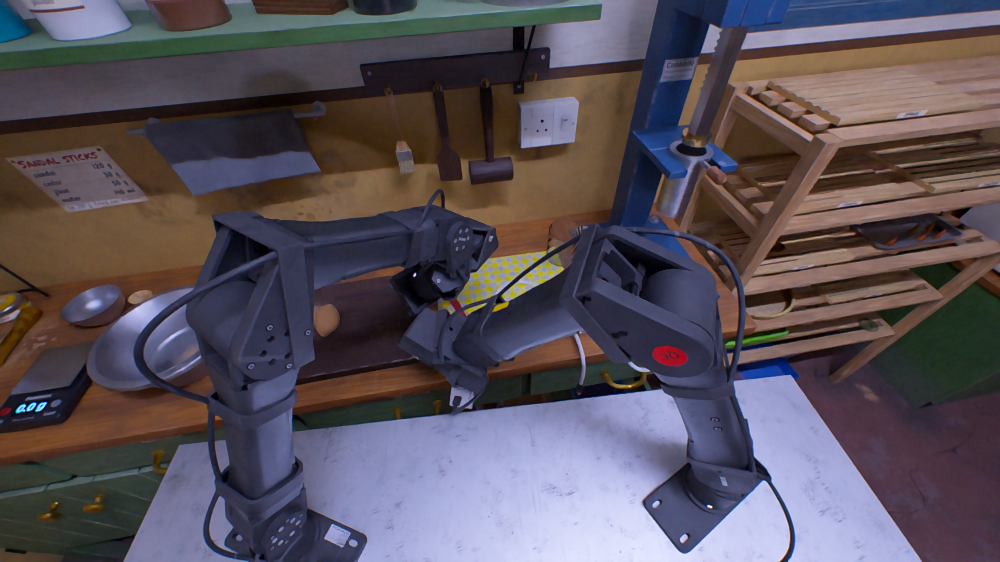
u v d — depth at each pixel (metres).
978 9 0.810
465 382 0.532
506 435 0.602
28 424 0.642
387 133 0.782
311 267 0.305
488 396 0.796
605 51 0.739
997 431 1.415
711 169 0.583
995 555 1.163
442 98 0.697
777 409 0.617
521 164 0.890
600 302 0.286
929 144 0.975
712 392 0.331
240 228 0.290
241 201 0.835
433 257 0.471
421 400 0.756
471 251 0.524
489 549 0.500
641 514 0.521
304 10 0.514
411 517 0.528
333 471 0.573
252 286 0.330
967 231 1.059
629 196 0.817
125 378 0.665
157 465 0.705
